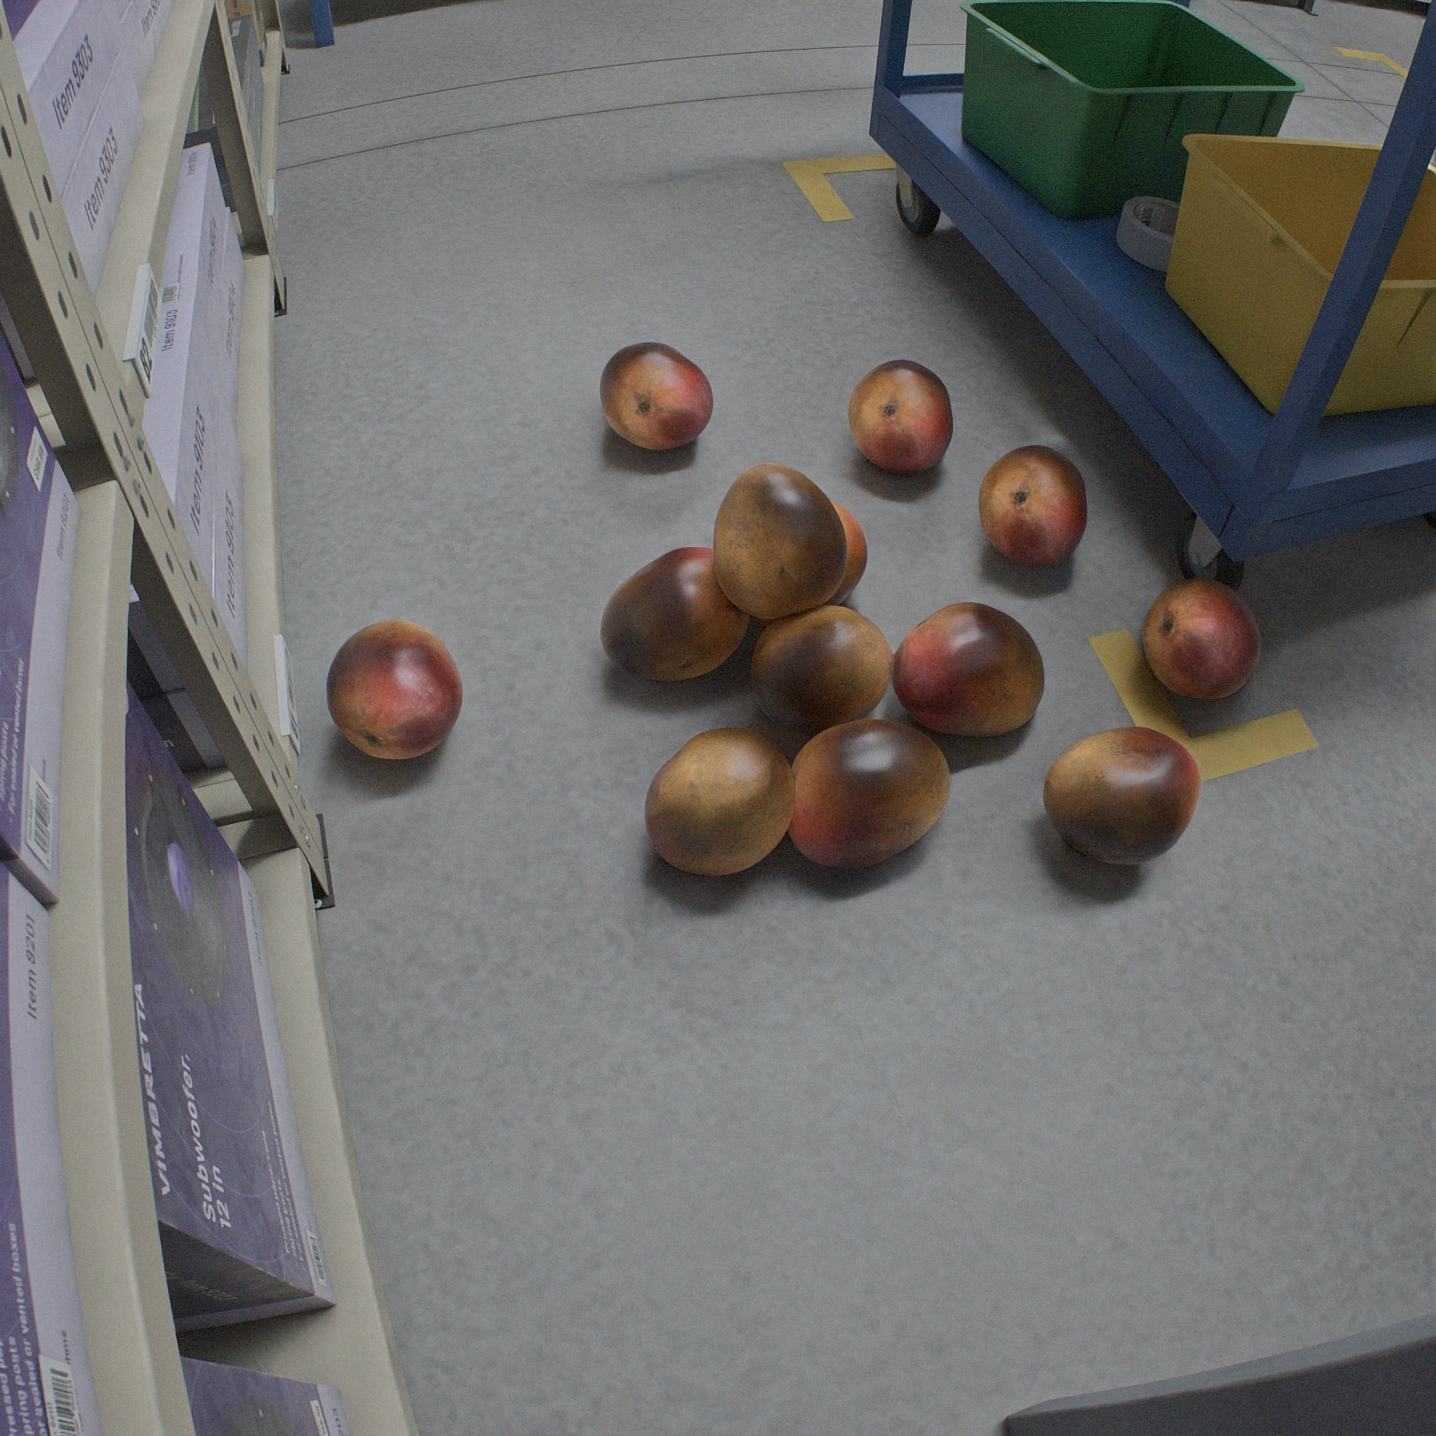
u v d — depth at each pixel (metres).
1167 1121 0.918
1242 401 1.152
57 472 0.547
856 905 1.034
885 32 1.435
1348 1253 0.840
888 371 1.267
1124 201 1.339
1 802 0.408
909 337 1.498
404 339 1.476
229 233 1.321
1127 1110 0.924
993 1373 0.798
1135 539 1.300
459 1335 0.808
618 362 1.282
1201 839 1.077
